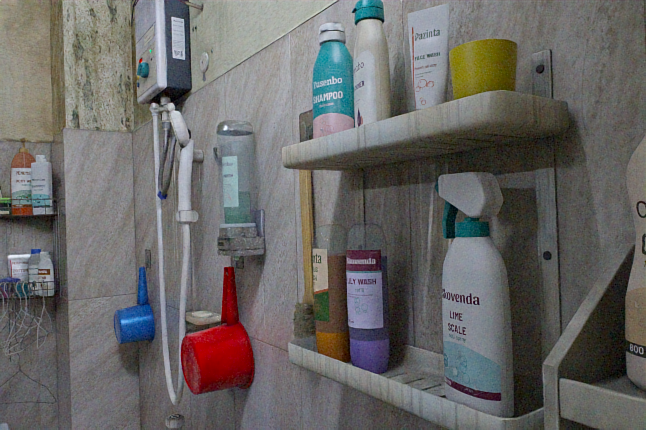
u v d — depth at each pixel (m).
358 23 0.646
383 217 0.739
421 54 0.588
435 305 0.659
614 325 0.407
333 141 0.628
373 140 0.565
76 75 1.820
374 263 0.654
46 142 2.084
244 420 1.146
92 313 1.817
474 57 0.487
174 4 1.377
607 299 0.402
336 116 0.701
